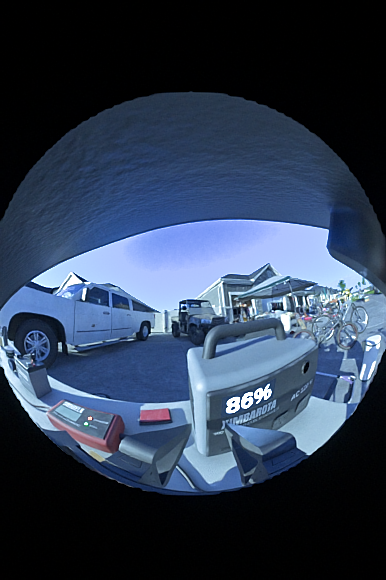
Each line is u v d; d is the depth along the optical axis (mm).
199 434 61
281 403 66
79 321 1402
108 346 2663
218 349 180
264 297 7393
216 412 65
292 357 91
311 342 101
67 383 545
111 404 137
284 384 74
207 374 95
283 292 6219
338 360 441
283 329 158
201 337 3195
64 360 1007
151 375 1369
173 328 5143
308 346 97
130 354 2262
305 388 71
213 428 58
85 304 1628
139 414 132
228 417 63
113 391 798
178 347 3144
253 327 155
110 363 1552
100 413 78
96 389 718
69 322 1170
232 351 159
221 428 58
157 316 7013
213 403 68
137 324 3647
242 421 61
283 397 69
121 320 2770
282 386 74
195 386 86
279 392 71
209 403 68
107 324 2185
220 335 149
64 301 1136
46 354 582
